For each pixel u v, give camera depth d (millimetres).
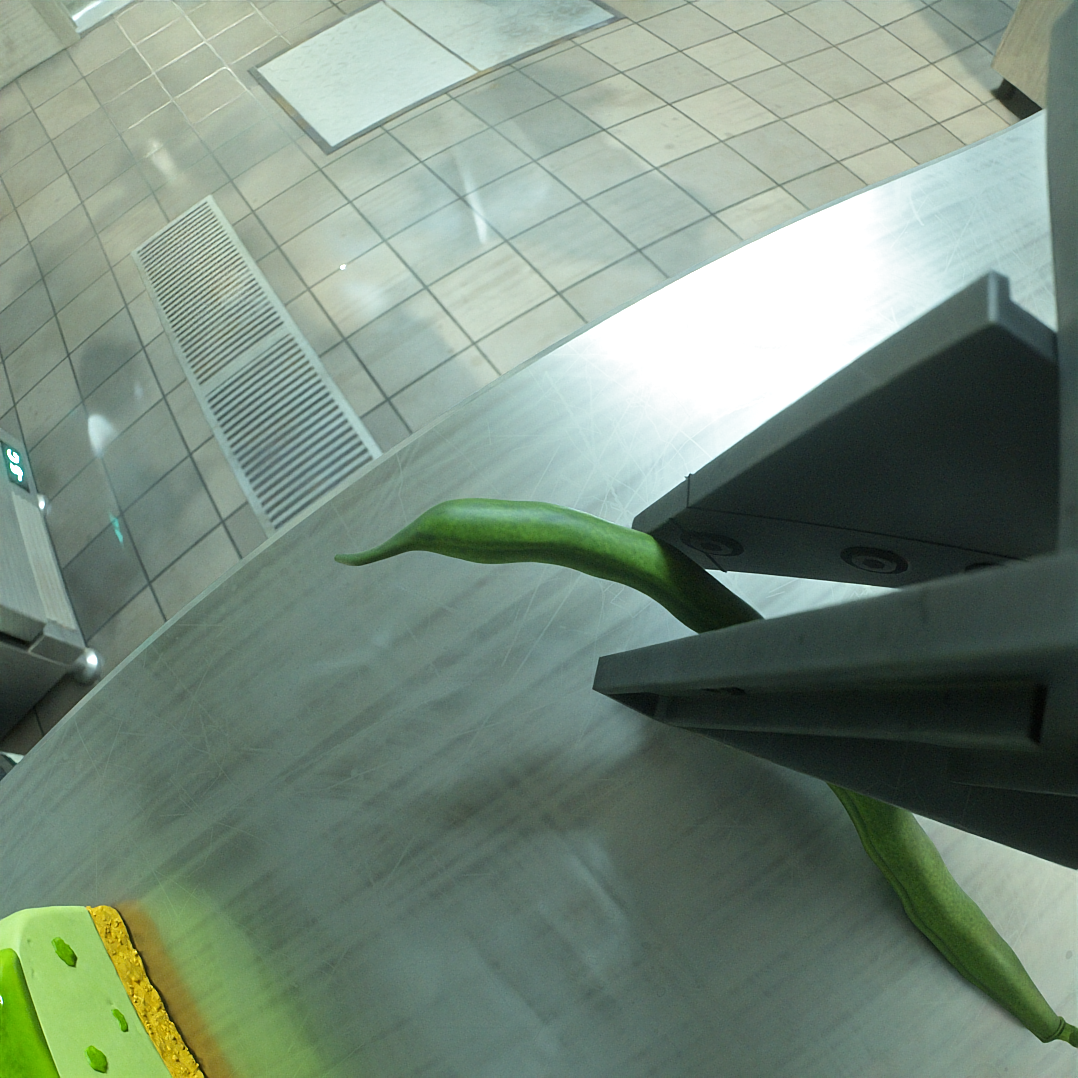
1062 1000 106
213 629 128
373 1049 113
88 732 127
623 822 118
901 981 110
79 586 1019
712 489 78
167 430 1056
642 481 127
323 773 122
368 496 130
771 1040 110
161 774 124
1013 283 131
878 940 111
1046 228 134
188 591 999
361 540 129
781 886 114
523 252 1065
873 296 132
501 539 93
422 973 115
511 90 1156
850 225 136
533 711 122
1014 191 137
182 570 1006
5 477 830
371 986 115
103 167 1224
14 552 774
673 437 129
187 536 1016
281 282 1094
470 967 115
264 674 126
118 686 128
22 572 774
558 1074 111
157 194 1184
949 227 135
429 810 120
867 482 65
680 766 118
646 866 116
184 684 127
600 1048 111
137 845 122
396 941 116
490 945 115
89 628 1004
